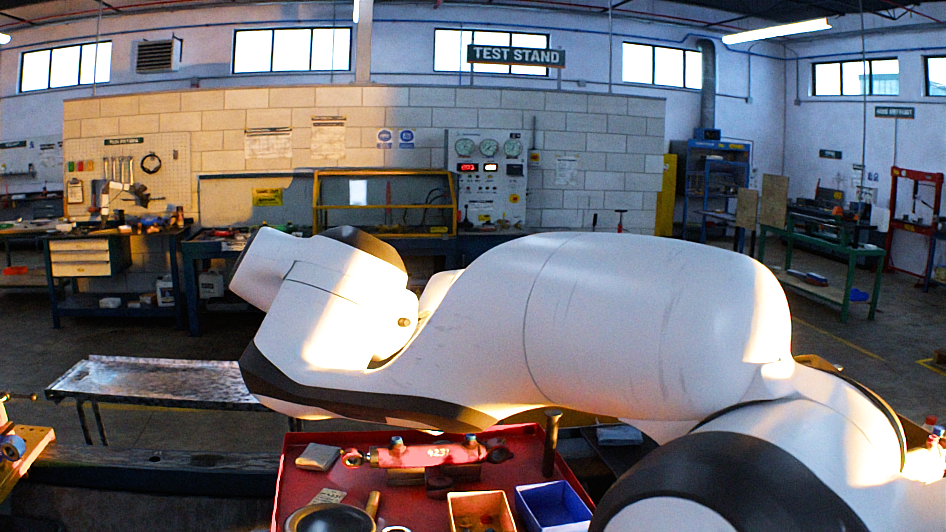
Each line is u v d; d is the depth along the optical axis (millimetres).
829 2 7926
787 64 10289
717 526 187
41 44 8117
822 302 6274
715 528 187
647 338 275
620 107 5851
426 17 9191
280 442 3200
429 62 9374
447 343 360
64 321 5005
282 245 552
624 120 5887
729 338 259
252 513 1206
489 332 338
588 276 305
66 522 1091
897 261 7989
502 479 1251
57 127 8528
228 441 3156
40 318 5033
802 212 9464
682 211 10657
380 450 1210
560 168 5893
